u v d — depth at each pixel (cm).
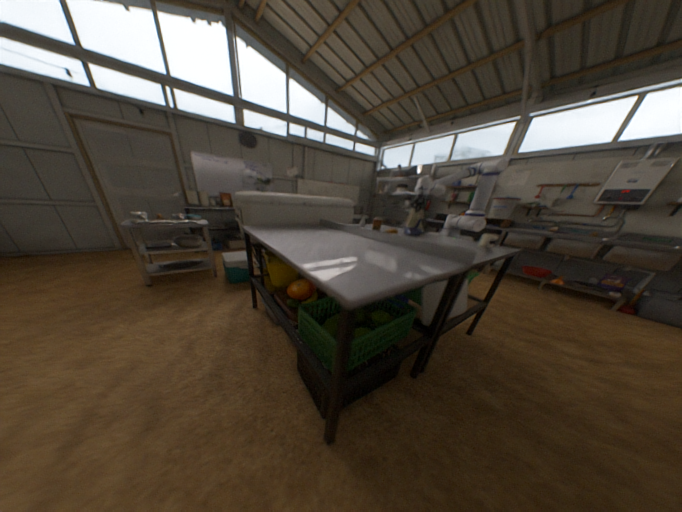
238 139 313.0
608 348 141.6
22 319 130.5
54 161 226.9
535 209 271.2
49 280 184.5
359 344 67.9
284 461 69.0
